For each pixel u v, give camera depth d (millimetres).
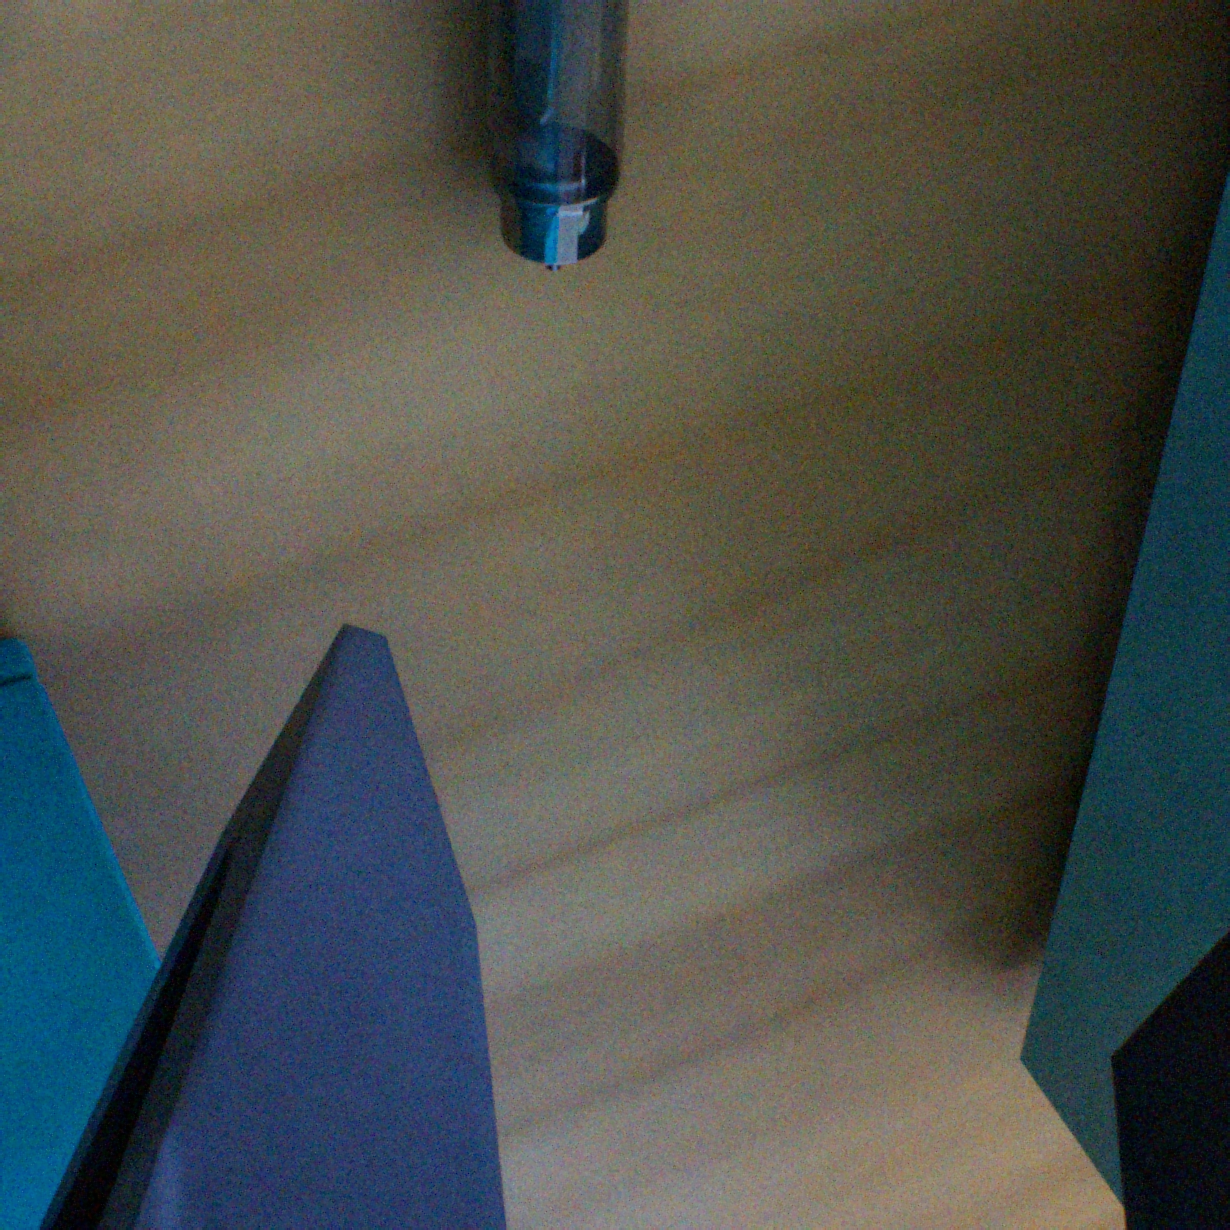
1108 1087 229
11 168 133
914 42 157
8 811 145
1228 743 192
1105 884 218
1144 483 201
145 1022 73
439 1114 57
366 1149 55
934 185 167
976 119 164
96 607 158
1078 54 165
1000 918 239
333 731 71
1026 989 252
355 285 150
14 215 135
